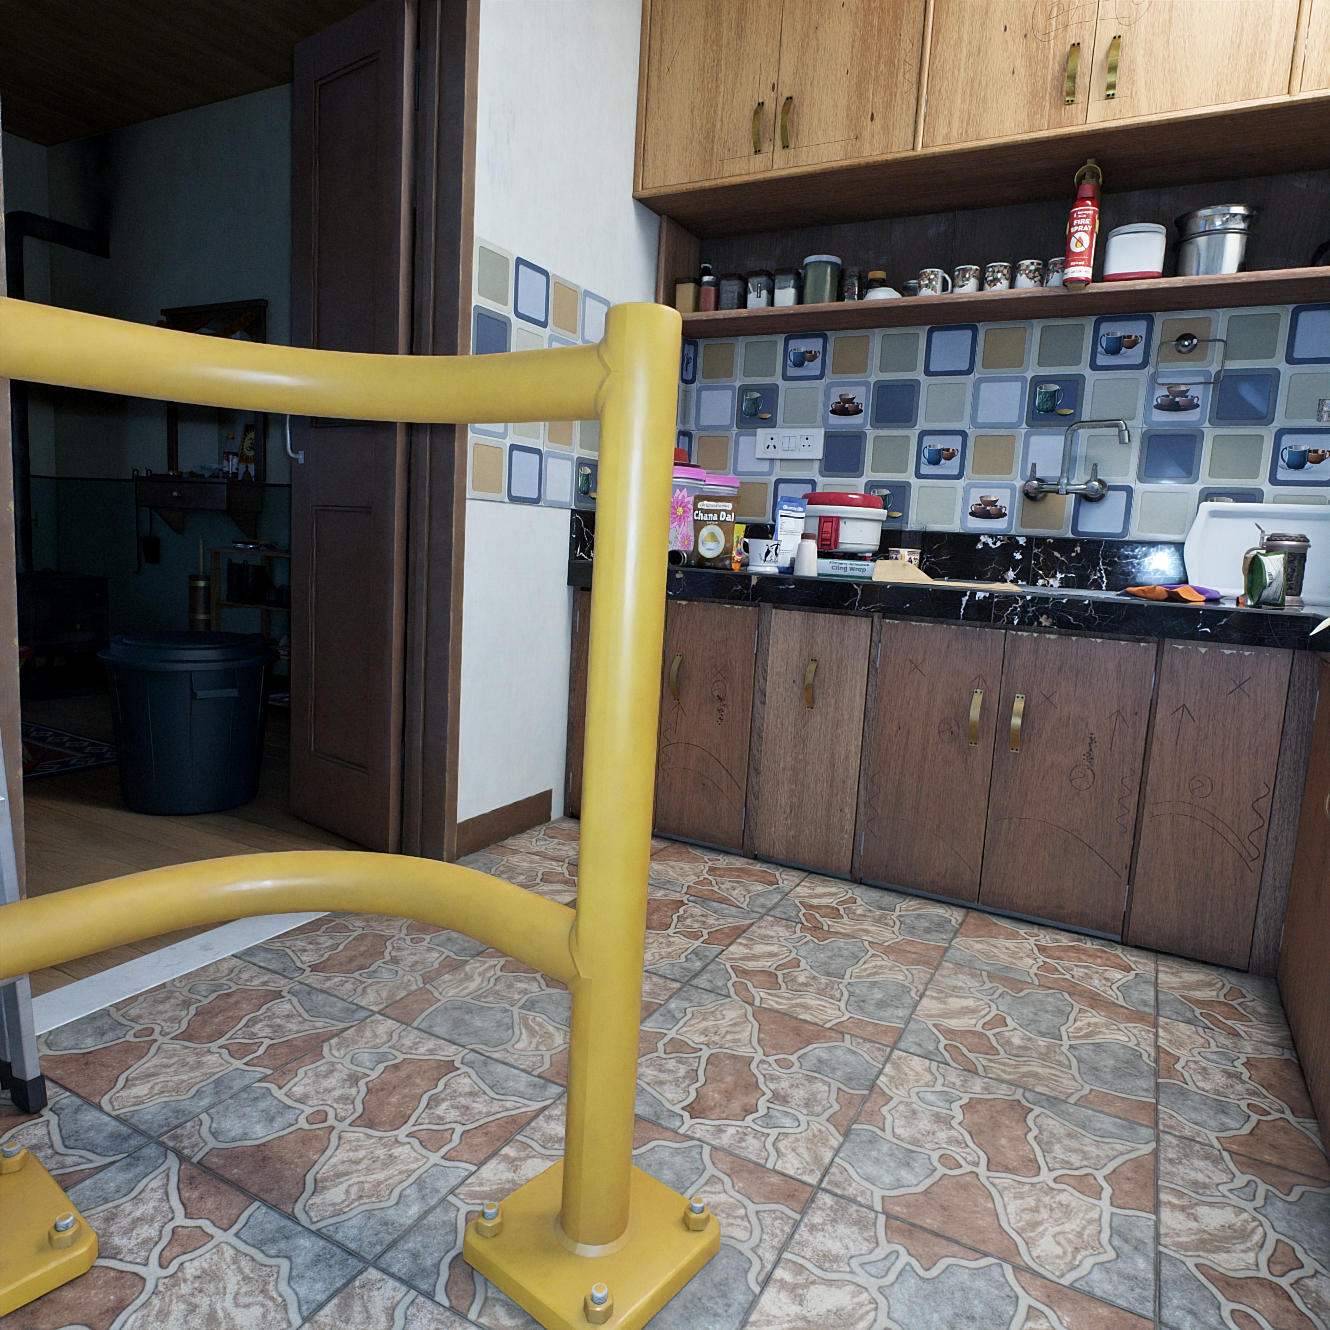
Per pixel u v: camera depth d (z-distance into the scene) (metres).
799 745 2.359
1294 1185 1.267
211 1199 1.127
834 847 2.337
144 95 4.082
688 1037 1.557
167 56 3.721
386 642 2.254
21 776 1.382
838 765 2.313
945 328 2.712
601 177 2.560
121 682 2.467
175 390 1.037
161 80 3.931
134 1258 1.032
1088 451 2.561
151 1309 0.967
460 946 1.848
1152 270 2.243
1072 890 2.075
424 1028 1.538
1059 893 2.089
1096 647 2.010
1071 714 2.045
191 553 4.460
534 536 2.467
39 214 4.742
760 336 2.986
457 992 1.664
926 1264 1.089
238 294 4.149
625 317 0.903
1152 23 2.064
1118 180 2.397
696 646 2.475
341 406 1.108
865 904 2.189
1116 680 1.997
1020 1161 1.285
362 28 2.158
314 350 1.106
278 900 1.167
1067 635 2.037
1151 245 2.237
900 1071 1.492
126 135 4.427
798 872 2.378
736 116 2.543
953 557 2.742
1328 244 2.114
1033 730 2.086
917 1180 1.234
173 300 4.365
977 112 2.251
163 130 4.297
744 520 3.067
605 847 0.975
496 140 2.165
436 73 2.066
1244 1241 1.156
